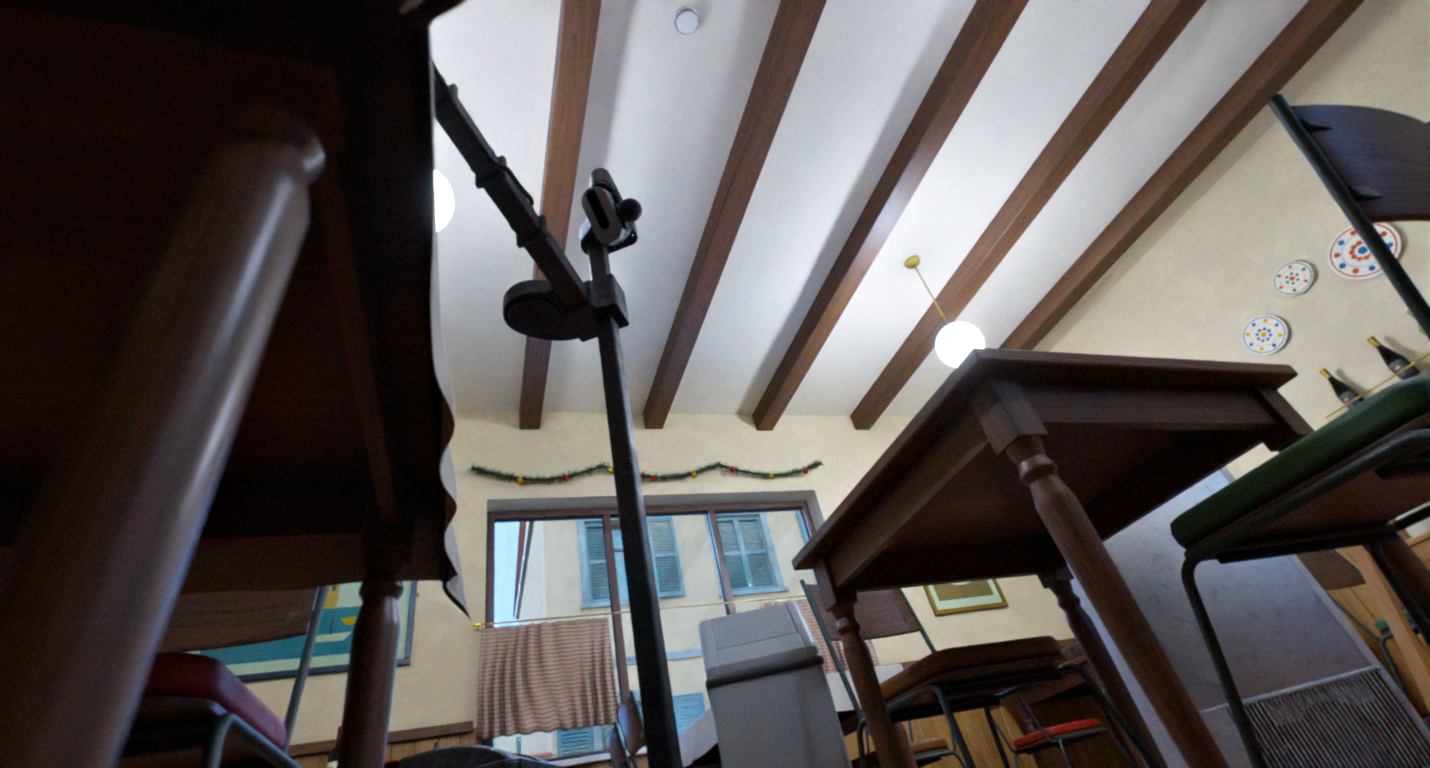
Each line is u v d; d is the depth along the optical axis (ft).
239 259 0.967
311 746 10.091
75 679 0.612
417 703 10.912
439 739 10.673
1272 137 12.712
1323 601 5.146
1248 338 12.910
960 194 12.581
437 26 8.546
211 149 1.103
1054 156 11.819
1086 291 14.961
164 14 1.341
